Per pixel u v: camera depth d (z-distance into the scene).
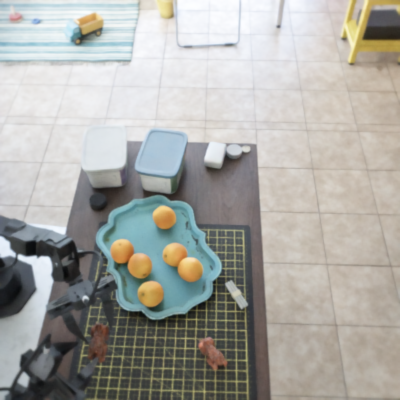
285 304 2.091
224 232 1.384
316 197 2.460
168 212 1.350
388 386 1.877
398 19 3.017
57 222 2.359
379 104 2.898
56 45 3.254
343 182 2.519
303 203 2.433
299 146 2.680
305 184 2.510
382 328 2.024
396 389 1.870
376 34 3.015
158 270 1.306
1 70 3.099
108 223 1.380
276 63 3.145
